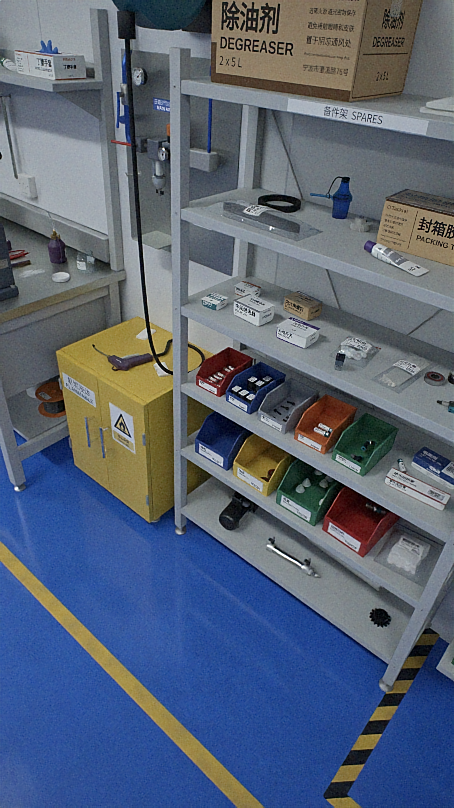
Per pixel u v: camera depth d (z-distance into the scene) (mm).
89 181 2080
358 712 1658
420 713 1665
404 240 1197
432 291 1044
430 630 1894
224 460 1804
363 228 1306
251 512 2079
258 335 1442
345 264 1144
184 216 1395
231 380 1695
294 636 1852
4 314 1866
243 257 1714
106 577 2005
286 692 1697
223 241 1780
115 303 2275
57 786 1461
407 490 1371
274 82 1110
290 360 1370
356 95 1046
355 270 1135
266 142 1519
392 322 1504
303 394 1653
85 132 1972
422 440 1562
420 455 1442
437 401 1220
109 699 1653
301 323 1432
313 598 1794
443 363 1373
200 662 1761
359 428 1537
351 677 1746
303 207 1455
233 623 1880
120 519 2234
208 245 1833
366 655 1809
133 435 1914
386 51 1063
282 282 1700
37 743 1544
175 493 2059
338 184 1431
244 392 1634
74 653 1764
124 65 1665
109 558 2074
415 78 1199
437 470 1408
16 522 2193
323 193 1471
